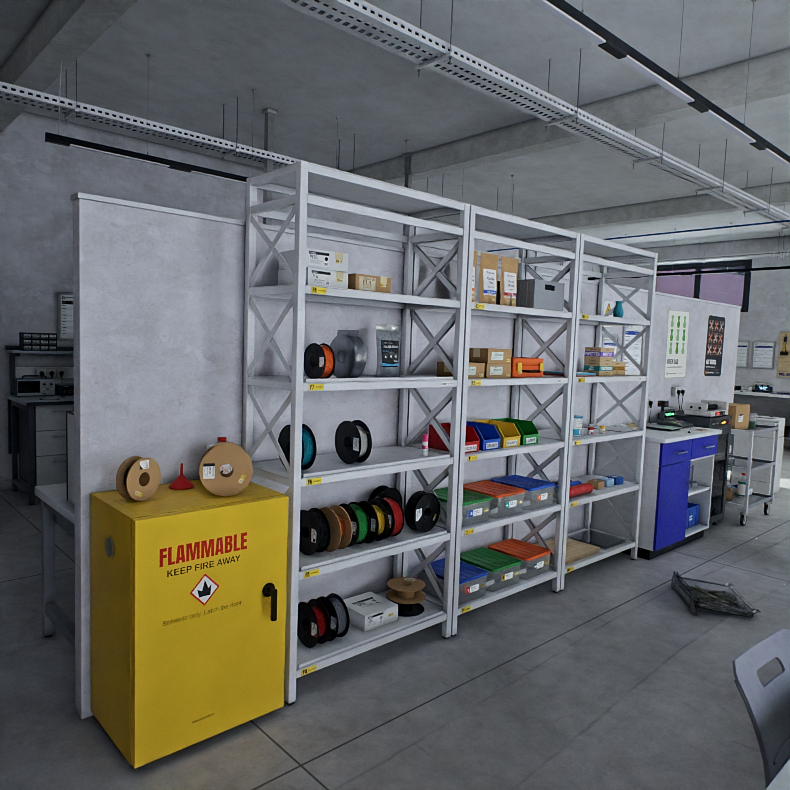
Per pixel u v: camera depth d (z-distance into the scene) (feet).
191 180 22.901
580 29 8.153
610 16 12.551
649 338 14.785
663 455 14.970
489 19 12.828
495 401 13.397
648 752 7.960
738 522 19.014
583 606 12.400
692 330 19.595
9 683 9.002
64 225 20.249
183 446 8.840
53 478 18.471
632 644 10.870
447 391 12.372
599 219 29.730
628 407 17.284
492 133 19.454
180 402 8.758
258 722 8.293
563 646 10.707
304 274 8.266
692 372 19.851
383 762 7.592
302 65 15.292
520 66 14.926
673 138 19.576
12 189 19.215
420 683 9.383
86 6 11.457
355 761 7.592
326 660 9.073
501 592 11.760
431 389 12.067
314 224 9.852
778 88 13.919
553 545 14.285
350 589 11.123
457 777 7.375
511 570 12.934
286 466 8.593
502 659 10.189
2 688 8.871
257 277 9.392
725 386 21.732
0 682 9.020
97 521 7.837
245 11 12.855
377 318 11.017
